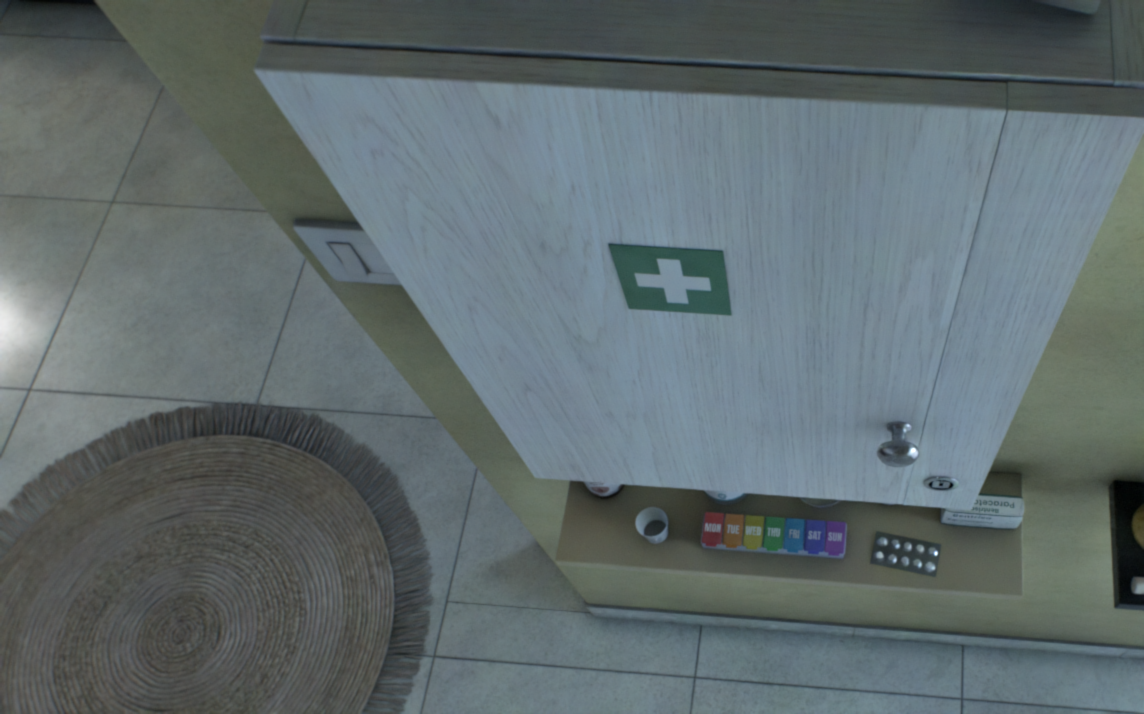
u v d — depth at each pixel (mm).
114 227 2592
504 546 2225
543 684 2101
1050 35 458
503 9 469
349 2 472
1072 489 1275
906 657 2114
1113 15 463
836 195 509
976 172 484
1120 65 450
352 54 462
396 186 532
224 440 2332
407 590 2182
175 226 2590
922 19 463
